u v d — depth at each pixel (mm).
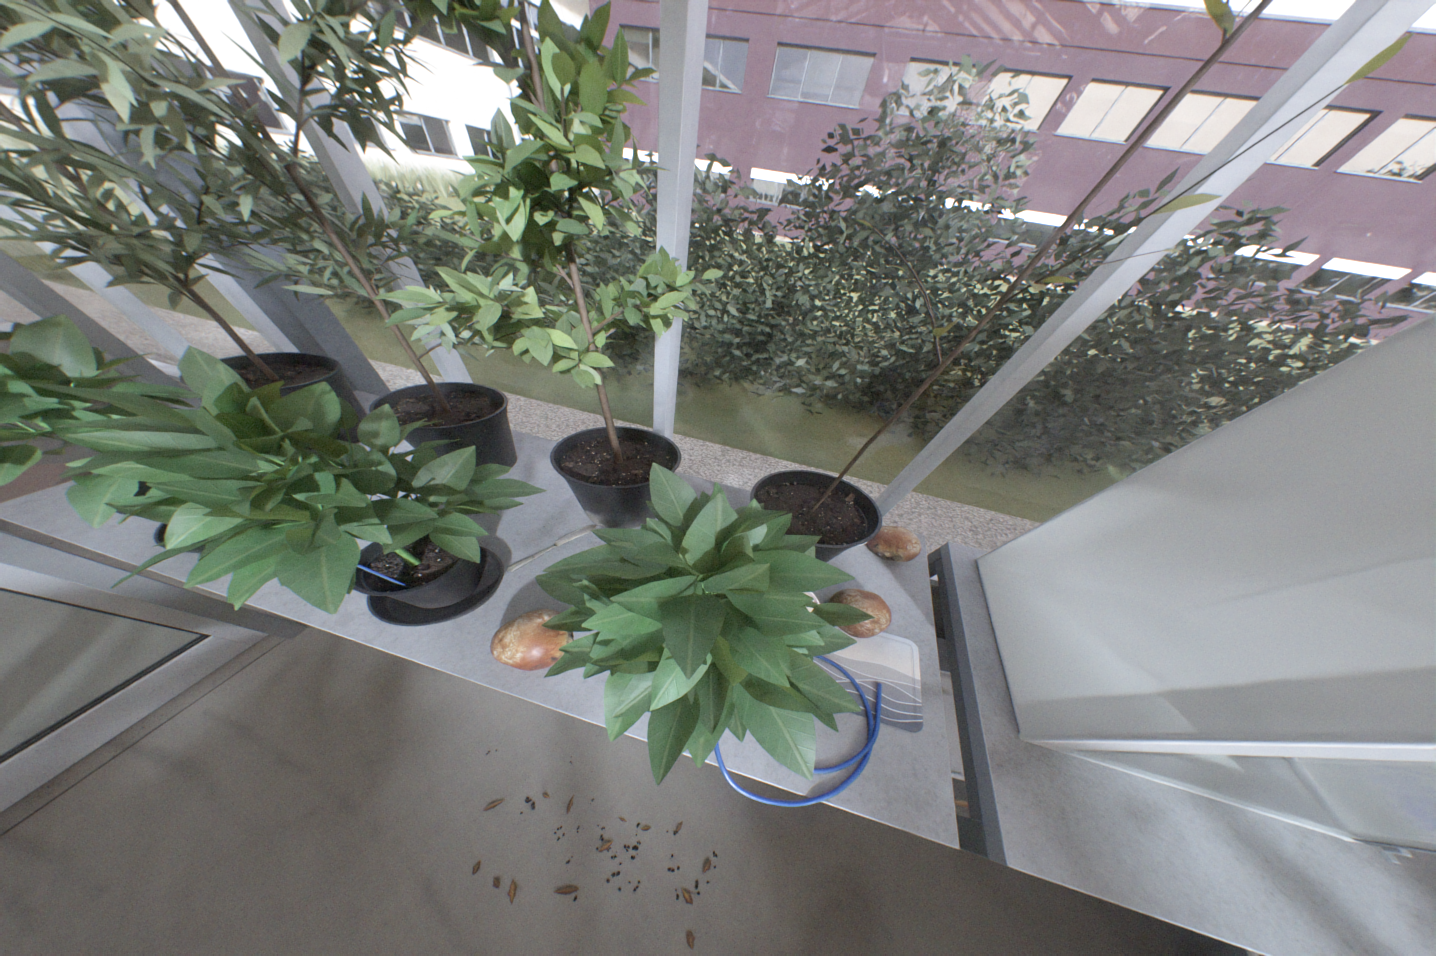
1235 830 442
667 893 807
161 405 249
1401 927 392
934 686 533
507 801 890
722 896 814
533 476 778
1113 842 418
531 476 778
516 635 460
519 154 242
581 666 275
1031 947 814
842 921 808
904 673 541
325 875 766
